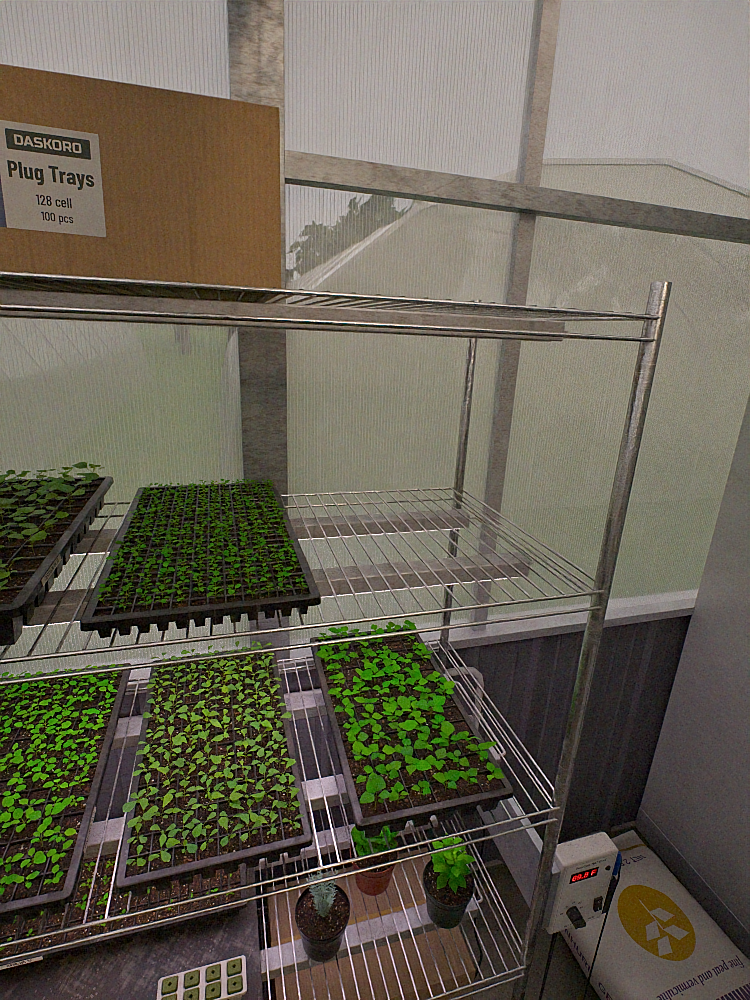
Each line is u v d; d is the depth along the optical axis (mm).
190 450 1166
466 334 740
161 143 555
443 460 1357
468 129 1124
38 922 1038
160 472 1162
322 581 796
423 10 1030
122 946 1052
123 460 1132
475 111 1117
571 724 870
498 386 1328
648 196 1293
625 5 1136
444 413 1316
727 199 1359
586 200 1201
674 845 1863
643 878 1663
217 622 646
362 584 818
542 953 1601
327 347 1183
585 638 823
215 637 625
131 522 883
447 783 896
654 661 1802
